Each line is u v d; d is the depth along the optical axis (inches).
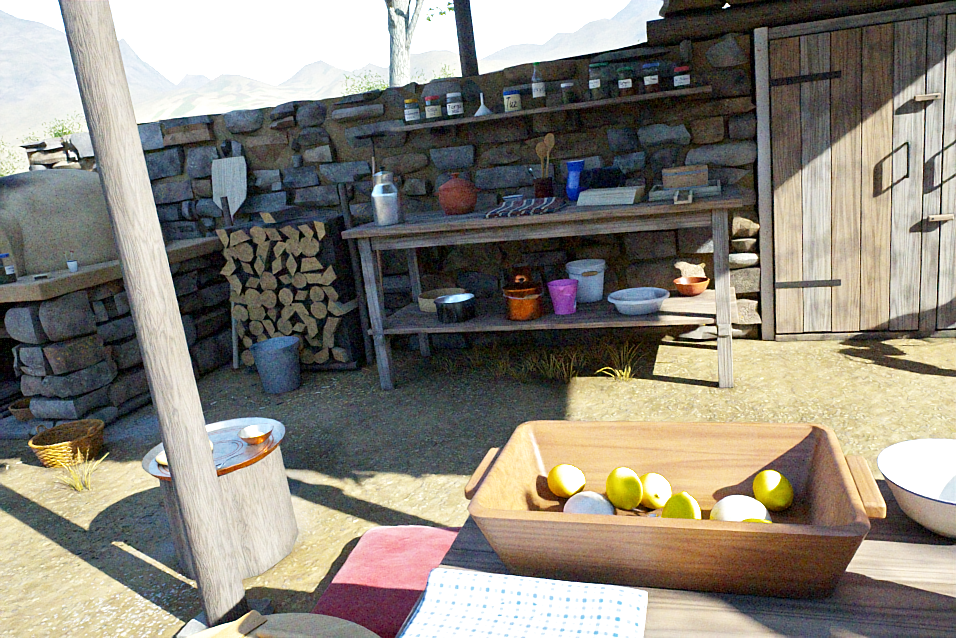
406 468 105.39
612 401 121.44
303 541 88.48
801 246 135.67
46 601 81.98
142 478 113.09
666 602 35.78
